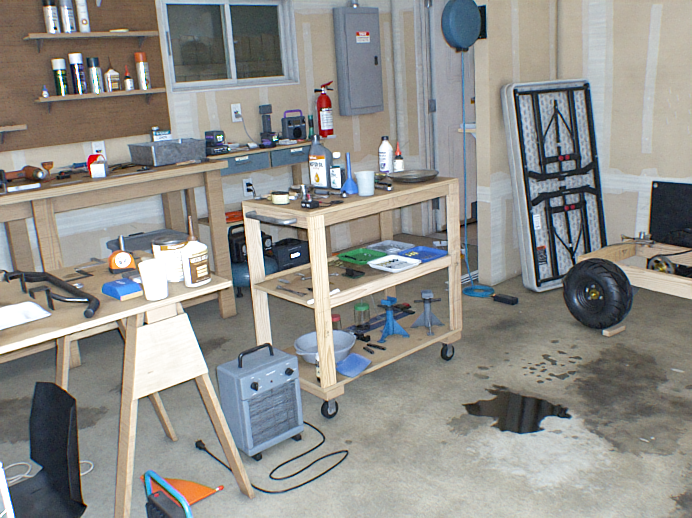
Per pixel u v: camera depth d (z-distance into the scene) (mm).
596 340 3237
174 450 2515
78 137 3742
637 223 4096
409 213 5538
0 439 2672
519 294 3956
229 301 3890
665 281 3207
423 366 3088
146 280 1840
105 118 3827
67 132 3697
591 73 4103
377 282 2685
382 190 2739
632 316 3502
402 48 5199
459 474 2249
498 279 4176
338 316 3049
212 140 4009
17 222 3520
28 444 2621
